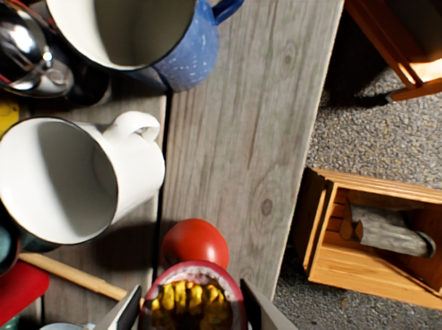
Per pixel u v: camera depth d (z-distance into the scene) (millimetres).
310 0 165
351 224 852
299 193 946
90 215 177
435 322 1003
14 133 130
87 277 230
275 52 175
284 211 203
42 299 265
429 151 854
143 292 241
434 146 849
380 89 827
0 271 175
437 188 880
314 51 172
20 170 147
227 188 204
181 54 121
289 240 998
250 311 98
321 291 1035
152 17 177
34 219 147
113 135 131
